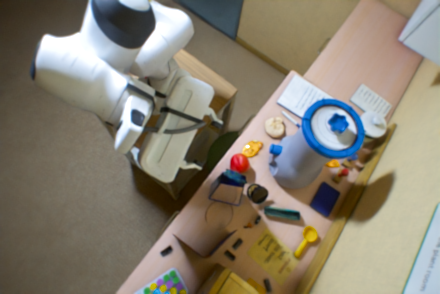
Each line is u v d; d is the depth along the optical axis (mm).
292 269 843
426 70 1100
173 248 823
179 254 820
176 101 504
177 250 823
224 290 576
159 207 1689
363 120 942
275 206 905
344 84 1133
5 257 1501
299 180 839
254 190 856
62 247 1550
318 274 782
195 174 1786
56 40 412
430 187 586
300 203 918
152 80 924
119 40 432
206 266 818
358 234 733
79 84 412
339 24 1549
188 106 515
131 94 446
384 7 1318
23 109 1791
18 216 1576
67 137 1764
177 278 767
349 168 984
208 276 784
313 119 661
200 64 1232
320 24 1622
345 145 648
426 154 687
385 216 671
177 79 510
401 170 749
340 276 678
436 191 560
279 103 1030
